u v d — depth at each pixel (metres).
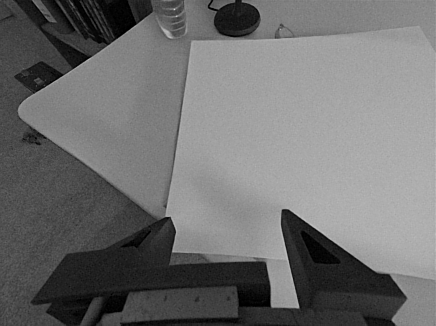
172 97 0.306
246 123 0.251
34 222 0.972
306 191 0.208
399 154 0.223
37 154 1.139
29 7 0.877
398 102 0.255
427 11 0.356
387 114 0.247
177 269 0.075
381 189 0.207
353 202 0.202
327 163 0.221
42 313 0.819
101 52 0.357
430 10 0.356
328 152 0.228
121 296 0.081
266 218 0.197
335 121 0.247
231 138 0.242
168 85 0.317
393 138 0.232
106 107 0.300
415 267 0.178
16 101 1.317
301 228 0.110
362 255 0.181
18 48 1.540
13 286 0.865
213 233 0.192
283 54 0.306
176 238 0.191
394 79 0.271
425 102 0.252
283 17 0.380
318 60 0.296
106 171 0.252
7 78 1.407
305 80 0.280
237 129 0.248
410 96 0.258
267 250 0.184
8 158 1.133
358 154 0.225
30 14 0.886
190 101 0.272
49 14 0.833
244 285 0.069
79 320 0.088
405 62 0.283
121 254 0.084
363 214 0.196
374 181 0.211
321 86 0.273
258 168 0.222
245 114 0.258
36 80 1.030
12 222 0.978
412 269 0.177
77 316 0.086
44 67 1.077
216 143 0.239
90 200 1.006
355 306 0.090
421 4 0.364
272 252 0.183
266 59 0.303
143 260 0.093
